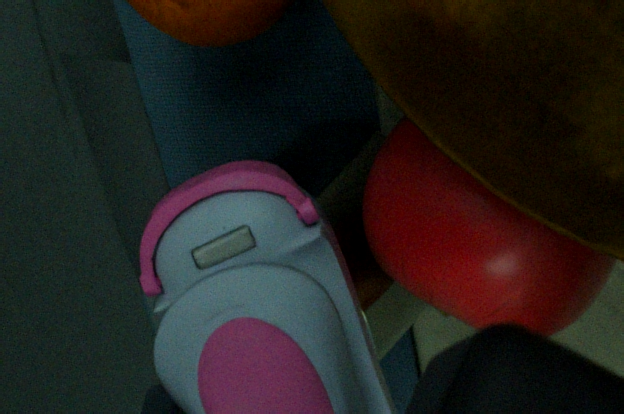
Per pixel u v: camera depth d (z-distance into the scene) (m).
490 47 0.305
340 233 0.402
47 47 0.902
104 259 0.956
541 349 0.097
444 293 0.363
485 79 0.310
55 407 0.919
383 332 0.409
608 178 0.306
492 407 0.096
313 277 0.293
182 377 0.270
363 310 0.398
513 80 0.306
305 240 0.289
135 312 0.987
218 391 0.266
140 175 0.762
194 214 0.291
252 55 0.456
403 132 0.376
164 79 0.480
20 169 0.884
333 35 0.436
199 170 0.493
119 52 0.963
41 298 0.904
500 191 0.322
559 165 0.311
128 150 0.753
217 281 0.269
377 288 0.404
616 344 0.435
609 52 0.292
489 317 0.364
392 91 0.324
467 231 0.354
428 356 0.478
